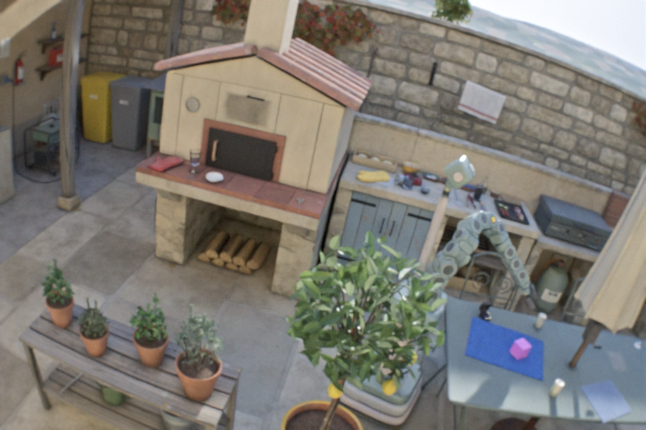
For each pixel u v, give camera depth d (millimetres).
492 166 4038
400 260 1593
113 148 5576
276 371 2925
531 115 5007
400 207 3723
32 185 4331
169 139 3295
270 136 3136
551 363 2280
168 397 1863
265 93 3030
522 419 2771
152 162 3186
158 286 3433
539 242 3593
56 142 4542
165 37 5413
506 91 4962
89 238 3764
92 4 5373
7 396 2102
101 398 2152
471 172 2286
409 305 1616
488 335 2436
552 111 4932
